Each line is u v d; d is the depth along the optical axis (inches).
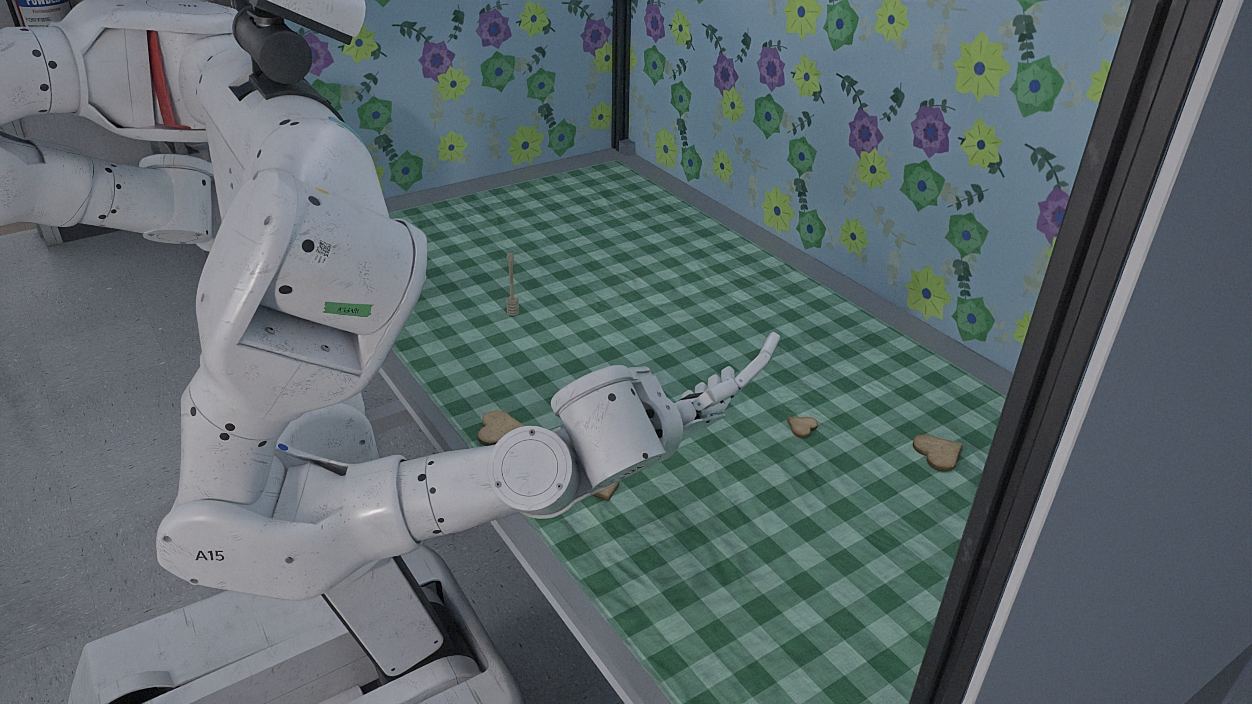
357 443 38.58
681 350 55.37
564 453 32.07
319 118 30.45
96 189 39.23
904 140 55.79
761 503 44.31
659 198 73.87
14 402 95.16
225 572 30.90
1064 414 15.09
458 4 68.51
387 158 71.26
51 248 123.70
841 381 53.02
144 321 108.83
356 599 45.92
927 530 43.01
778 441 48.30
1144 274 13.42
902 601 39.38
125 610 72.91
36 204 37.43
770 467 46.54
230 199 34.40
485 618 73.08
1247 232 14.97
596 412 32.36
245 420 28.86
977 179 52.17
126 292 114.38
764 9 62.62
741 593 39.56
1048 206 48.88
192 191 42.92
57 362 101.37
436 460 32.72
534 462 32.04
